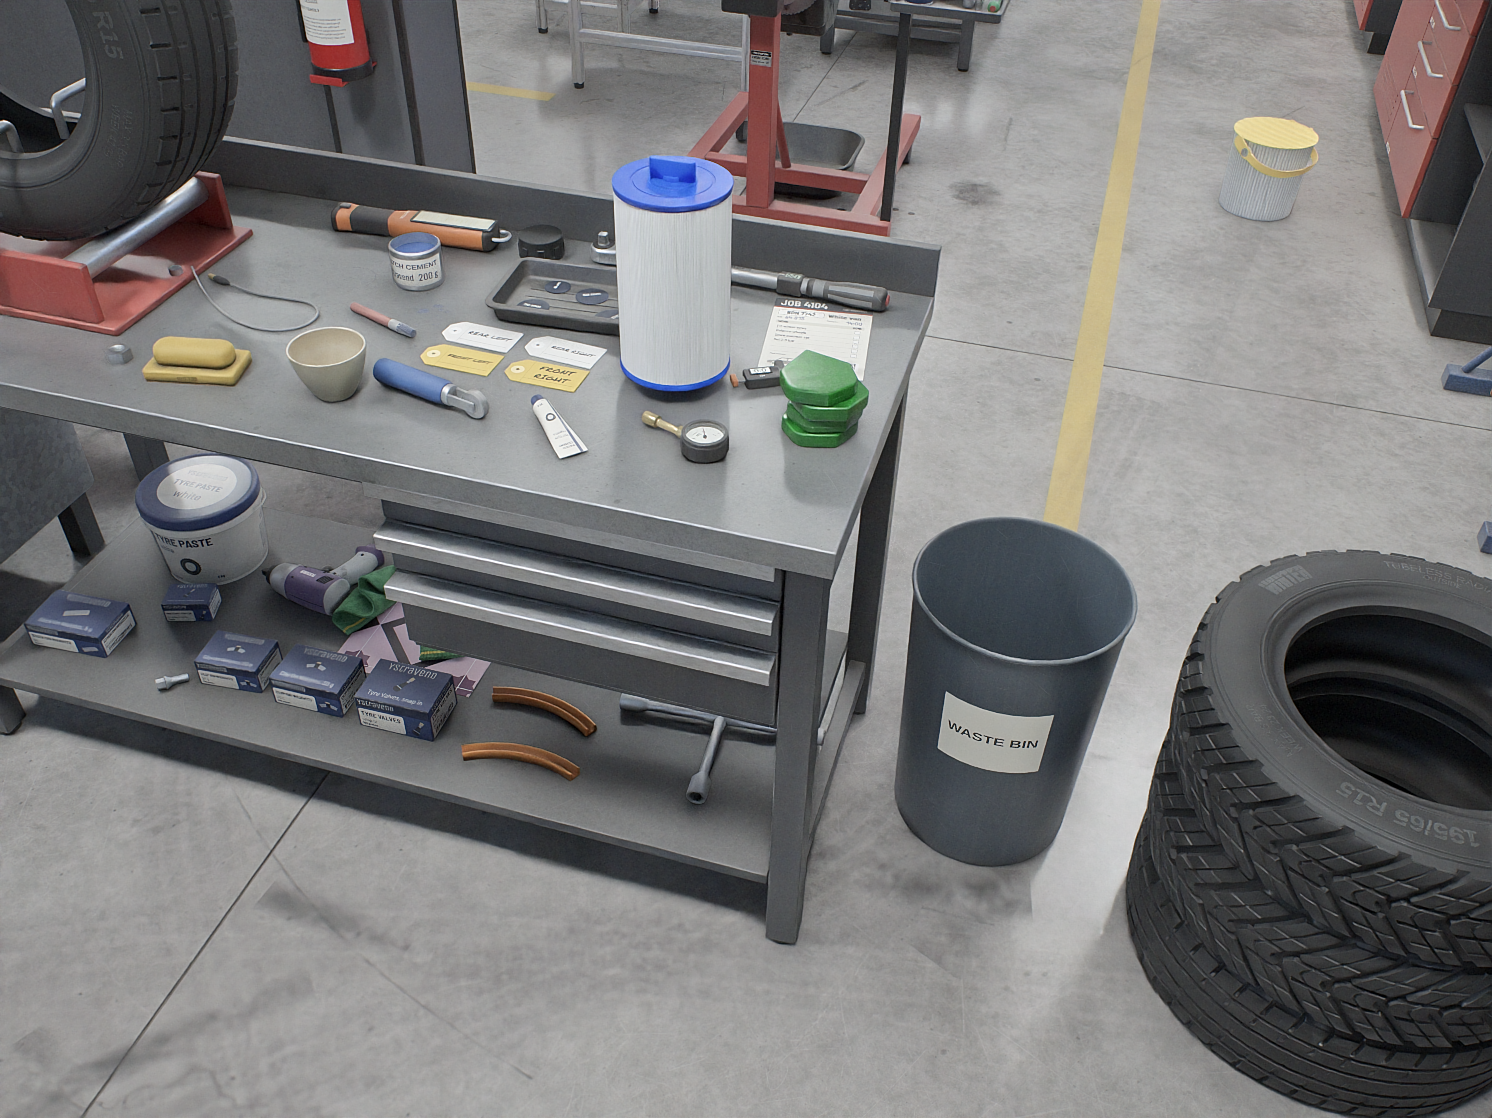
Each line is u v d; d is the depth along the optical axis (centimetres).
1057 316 371.7
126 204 177.2
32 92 388.4
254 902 213.7
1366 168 459.4
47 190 178.6
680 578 164.9
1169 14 588.9
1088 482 310.0
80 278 177.5
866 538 221.3
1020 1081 193.1
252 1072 191.2
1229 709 170.5
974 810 213.3
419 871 219.3
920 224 415.5
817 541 150.8
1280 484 311.3
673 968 206.3
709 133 430.3
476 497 160.0
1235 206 425.4
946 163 453.4
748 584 162.2
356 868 219.4
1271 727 167.4
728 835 205.7
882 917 214.6
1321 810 160.1
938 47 546.5
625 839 204.6
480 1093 189.6
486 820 227.9
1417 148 404.0
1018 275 390.4
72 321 182.5
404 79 340.9
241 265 198.9
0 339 180.5
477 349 181.7
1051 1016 201.5
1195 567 286.5
